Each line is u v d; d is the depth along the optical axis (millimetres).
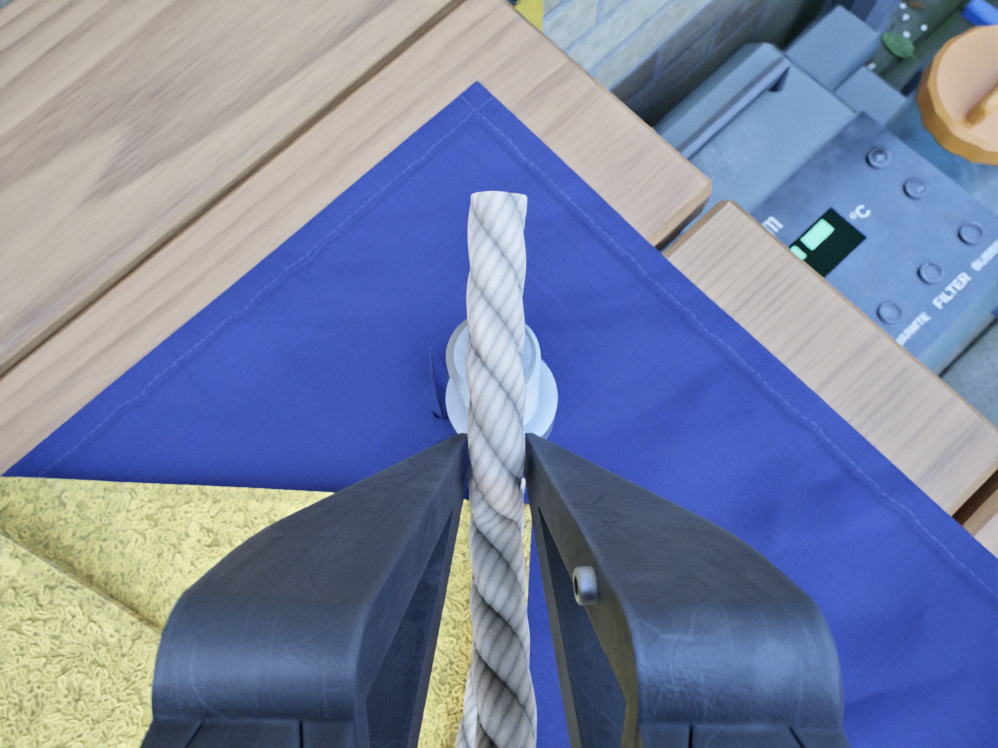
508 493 134
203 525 205
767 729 68
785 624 70
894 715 188
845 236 688
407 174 233
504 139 234
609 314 218
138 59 250
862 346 212
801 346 213
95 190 239
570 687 104
